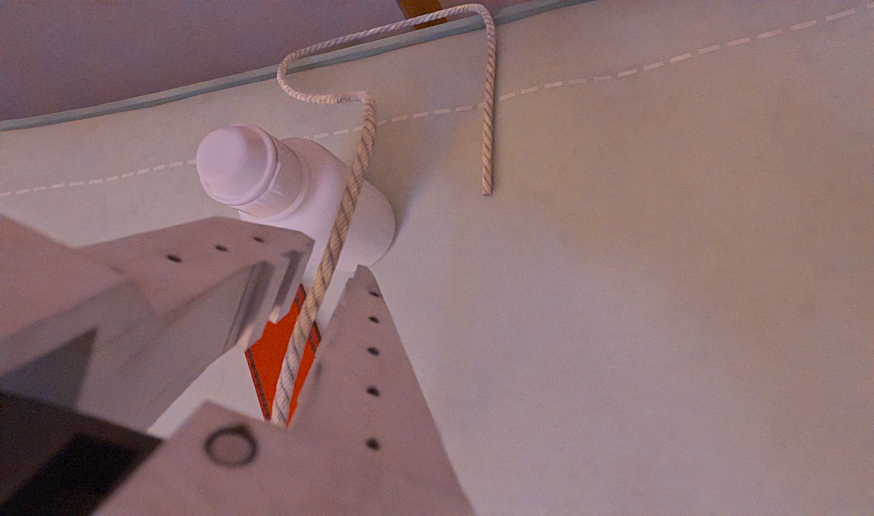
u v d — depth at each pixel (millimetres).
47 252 53
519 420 168
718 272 162
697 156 169
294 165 136
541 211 181
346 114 210
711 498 154
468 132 194
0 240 52
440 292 183
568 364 168
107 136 247
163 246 81
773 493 149
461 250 184
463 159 191
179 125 233
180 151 225
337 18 882
